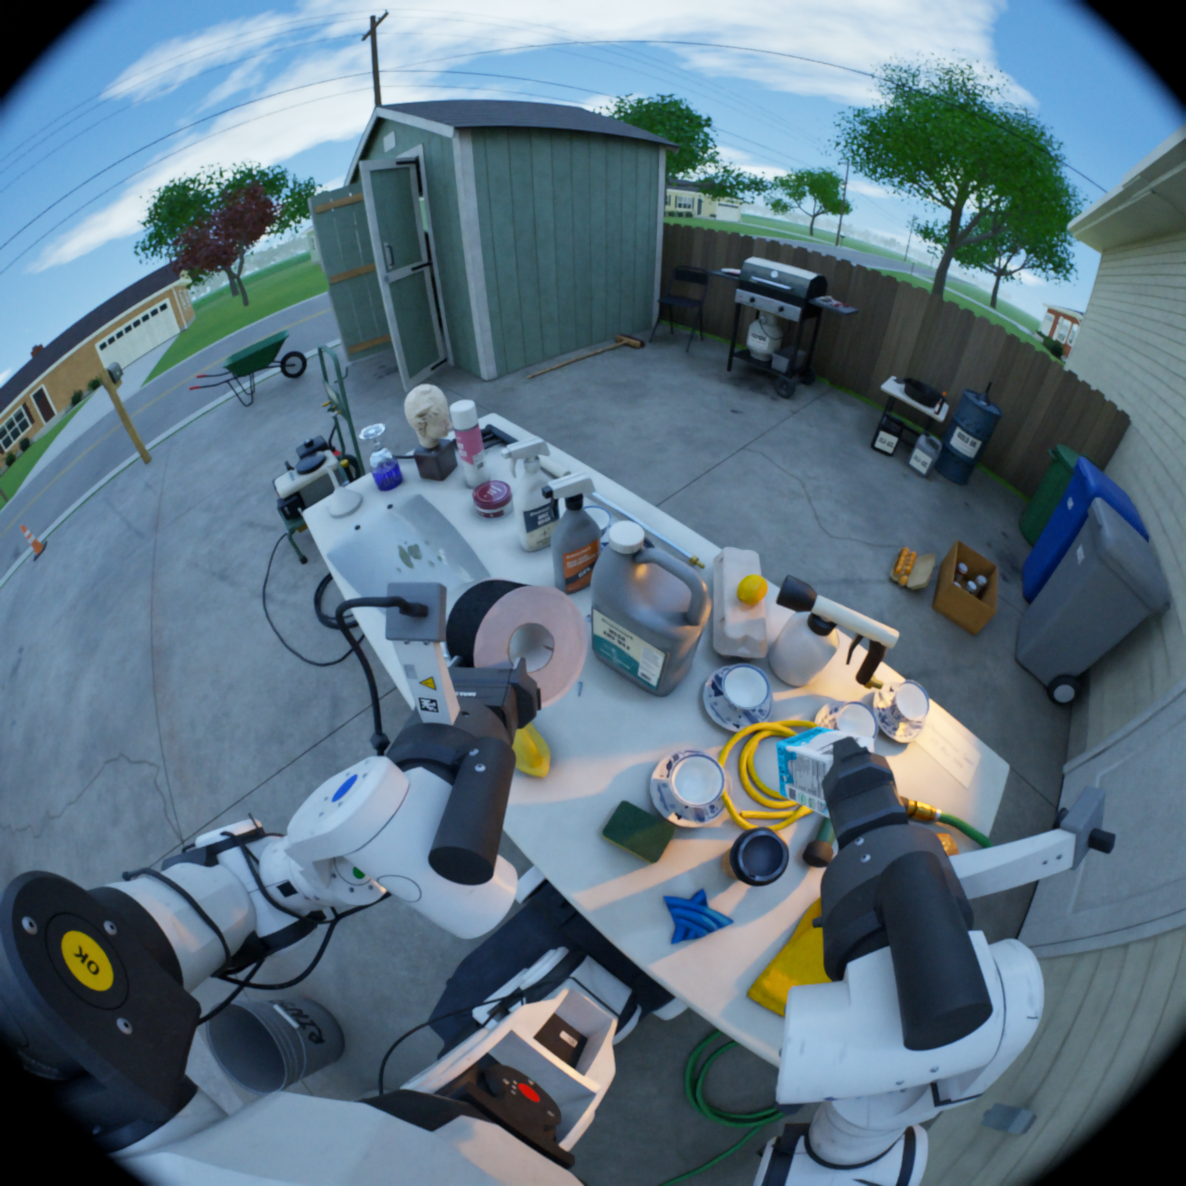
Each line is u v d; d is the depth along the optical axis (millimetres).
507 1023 309
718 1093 578
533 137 2105
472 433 1018
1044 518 1871
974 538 2075
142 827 964
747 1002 387
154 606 1781
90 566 2045
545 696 486
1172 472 766
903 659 1561
